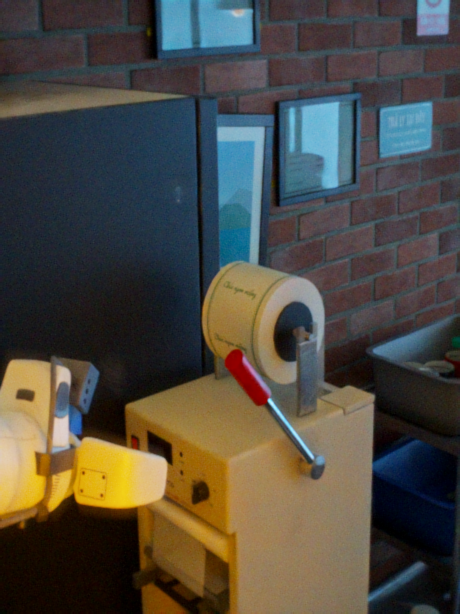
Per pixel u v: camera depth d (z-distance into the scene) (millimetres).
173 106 1419
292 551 1348
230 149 2302
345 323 2764
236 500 1247
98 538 1471
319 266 2642
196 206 1486
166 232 1454
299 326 1350
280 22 2372
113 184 1370
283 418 1247
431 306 3056
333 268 2681
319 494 1367
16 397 864
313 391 1353
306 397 1345
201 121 1464
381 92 2686
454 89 2927
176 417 1353
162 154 1421
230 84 2293
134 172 1392
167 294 1478
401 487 2615
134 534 1521
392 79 2715
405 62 2736
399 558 3199
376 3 2605
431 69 2830
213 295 1385
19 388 869
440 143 2931
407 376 2547
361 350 2838
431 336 2849
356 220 2712
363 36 2591
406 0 2690
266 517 1295
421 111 2824
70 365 935
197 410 1375
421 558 2566
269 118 2367
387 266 2855
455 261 3101
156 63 2132
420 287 2995
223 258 2353
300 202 2514
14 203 1264
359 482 1429
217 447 1259
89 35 1997
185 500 1315
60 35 1950
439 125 2911
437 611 2723
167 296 1479
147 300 1453
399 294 2924
